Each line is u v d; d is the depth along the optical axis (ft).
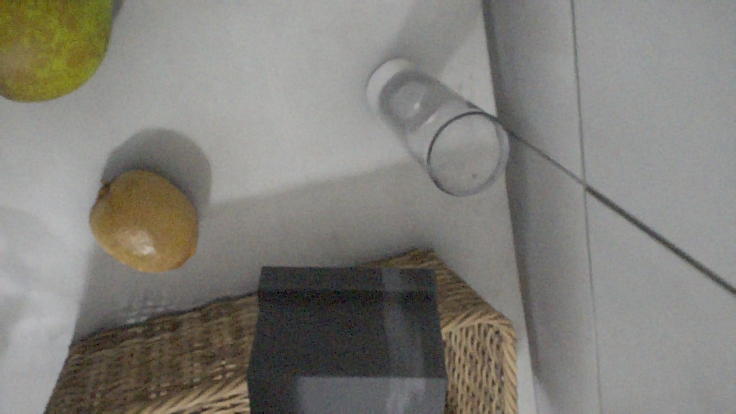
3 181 1.113
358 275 0.306
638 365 1.244
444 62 1.236
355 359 0.270
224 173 1.212
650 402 1.249
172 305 1.302
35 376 1.287
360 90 1.215
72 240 1.189
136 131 1.136
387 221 1.353
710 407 1.054
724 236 0.880
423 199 1.354
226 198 1.235
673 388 1.147
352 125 1.240
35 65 0.877
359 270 0.309
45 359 1.277
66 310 1.245
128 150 1.147
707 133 0.844
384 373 0.264
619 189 1.097
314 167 1.256
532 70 1.262
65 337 1.269
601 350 1.384
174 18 1.075
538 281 1.614
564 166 1.268
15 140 1.090
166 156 1.169
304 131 1.219
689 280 0.990
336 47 1.168
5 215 1.138
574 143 1.197
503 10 1.297
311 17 1.133
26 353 1.261
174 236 1.096
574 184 1.255
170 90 1.122
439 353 0.274
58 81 0.915
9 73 0.874
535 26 1.192
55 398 1.111
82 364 1.191
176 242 1.100
